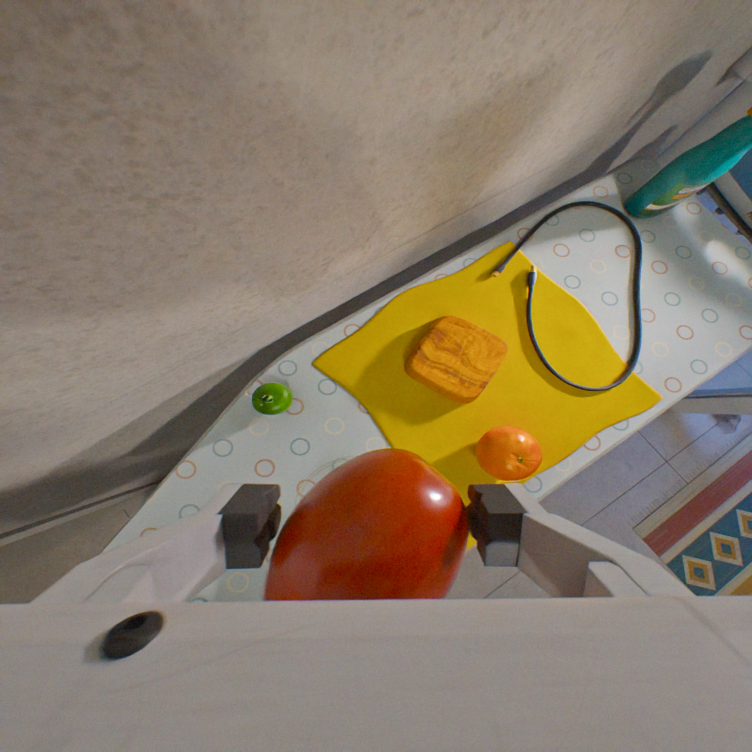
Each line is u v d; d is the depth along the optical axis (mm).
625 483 1230
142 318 245
